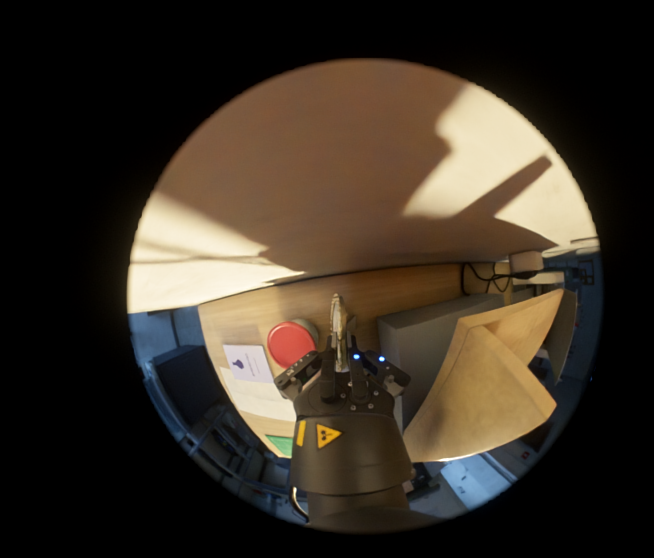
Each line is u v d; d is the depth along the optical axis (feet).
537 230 0.189
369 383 0.337
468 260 1.035
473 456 2.402
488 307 0.719
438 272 1.064
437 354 0.632
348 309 0.930
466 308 0.670
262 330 0.809
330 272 0.832
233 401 0.704
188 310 2.426
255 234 0.186
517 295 1.039
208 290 0.408
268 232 0.199
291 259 0.403
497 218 0.206
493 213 0.188
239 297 0.762
